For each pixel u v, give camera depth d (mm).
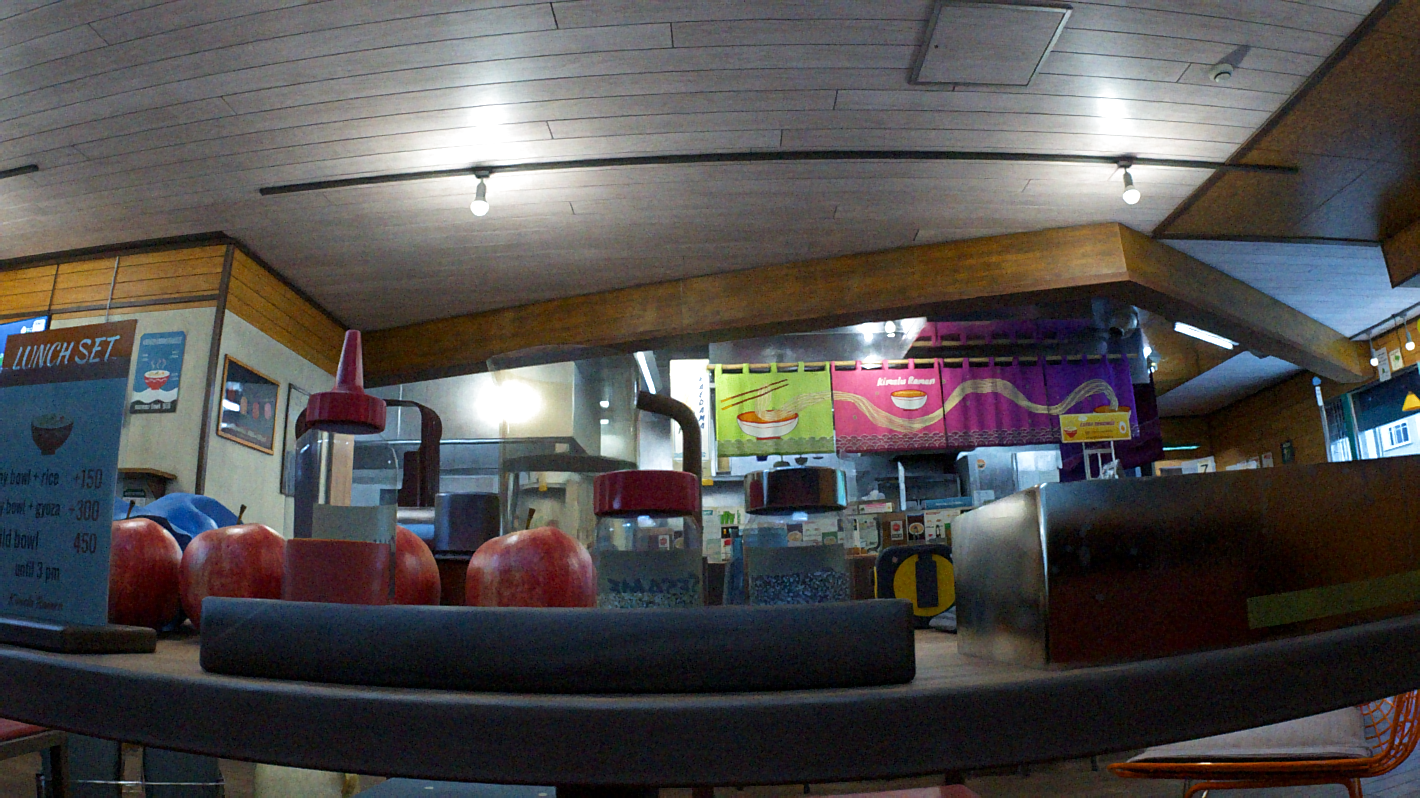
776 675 274
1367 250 4151
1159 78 2725
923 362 5423
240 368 3895
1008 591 316
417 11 2372
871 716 248
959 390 5343
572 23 2494
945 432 5819
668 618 280
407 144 3135
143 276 3794
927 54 2670
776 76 2814
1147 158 3298
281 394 4337
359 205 3605
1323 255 4257
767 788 2931
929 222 3980
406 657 278
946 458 8620
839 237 4149
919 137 3211
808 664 275
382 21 2401
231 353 3822
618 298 4750
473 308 4988
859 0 2412
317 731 249
